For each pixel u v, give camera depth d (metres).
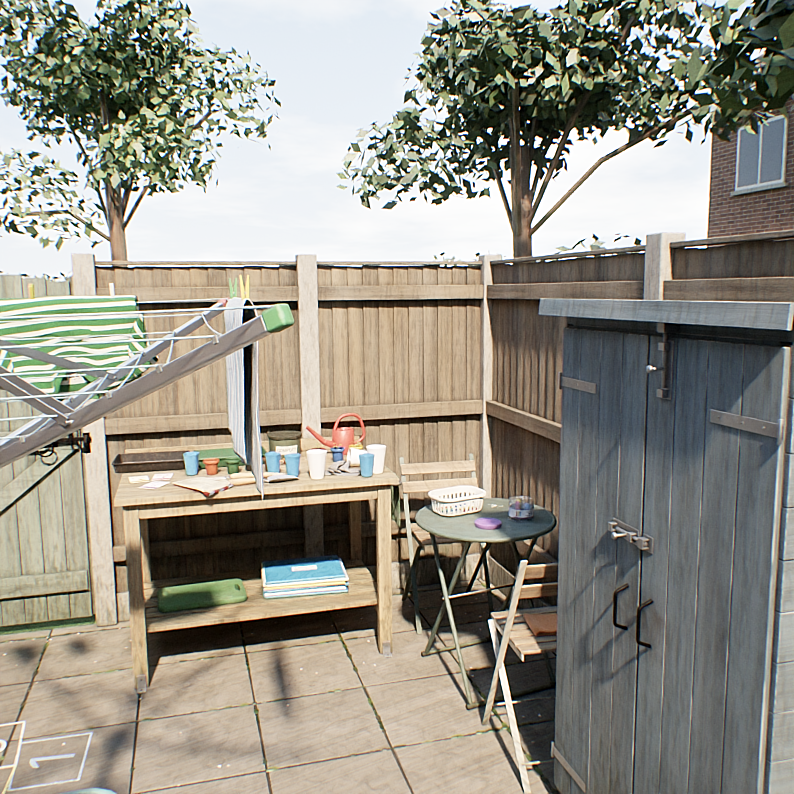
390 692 3.190
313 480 3.366
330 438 4.011
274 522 4.068
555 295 3.397
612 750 2.105
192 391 3.867
